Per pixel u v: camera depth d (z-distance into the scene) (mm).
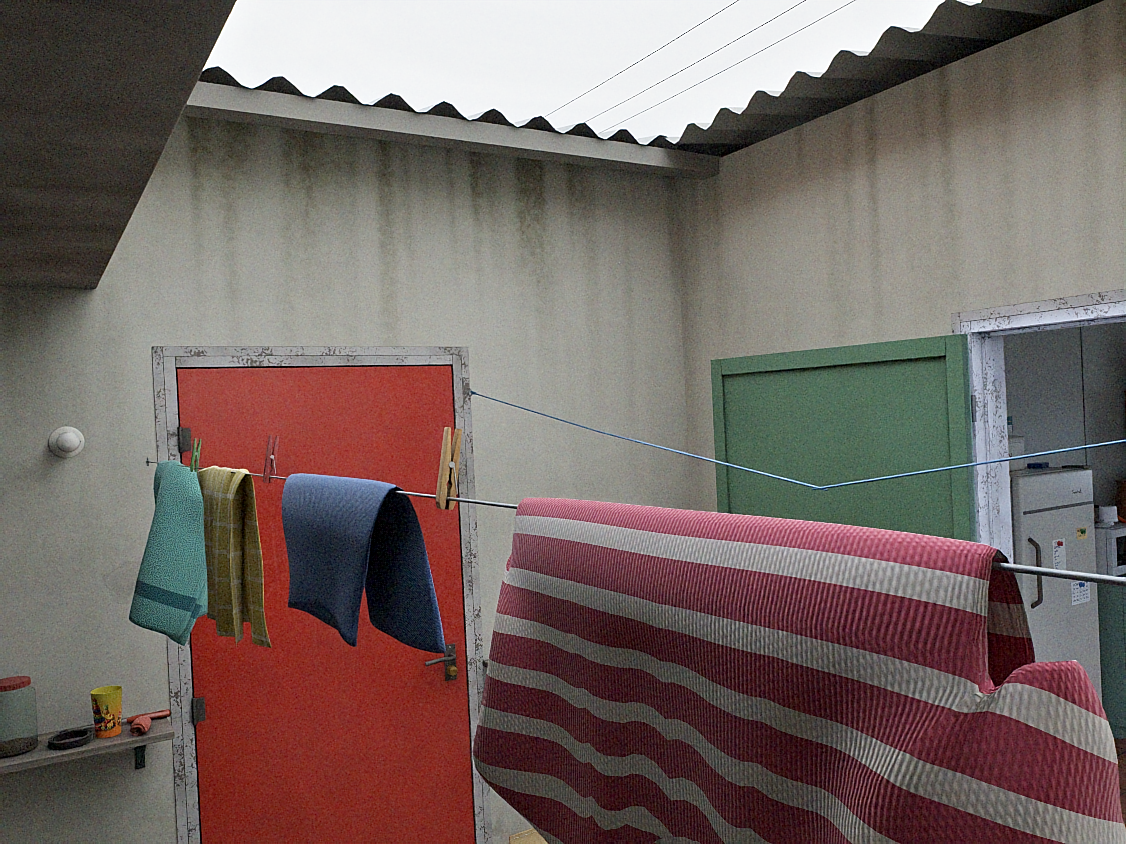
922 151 2787
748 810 448
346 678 3055
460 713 3269
